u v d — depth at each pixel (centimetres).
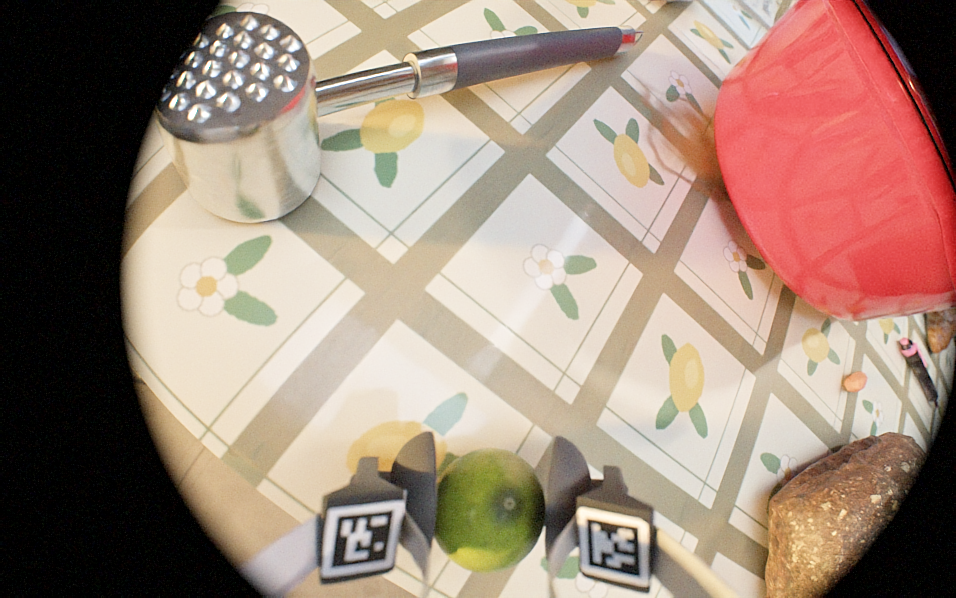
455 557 10.8
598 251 20.5
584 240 20.3
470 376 15.9
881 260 17.9
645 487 17.9
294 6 17.2
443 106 19.1
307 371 13.7
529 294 18.1
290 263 14.3
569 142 21.8
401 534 9.0
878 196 16.2
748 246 25.9
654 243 22.3
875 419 27.5
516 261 18.3
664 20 30.8
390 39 19.2
